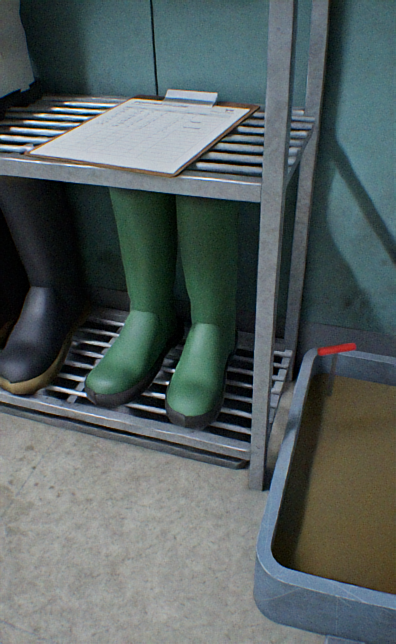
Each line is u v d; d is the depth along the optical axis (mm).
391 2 733
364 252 980
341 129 866
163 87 915
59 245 1037
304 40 804
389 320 1049
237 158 688
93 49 911
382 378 1049
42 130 797
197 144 711
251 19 809
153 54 886
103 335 1284
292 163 671
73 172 683
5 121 849
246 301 1128
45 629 766
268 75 540
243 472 990
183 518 917
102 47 904
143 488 967
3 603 798
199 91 900
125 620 780
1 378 997
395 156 865
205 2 813
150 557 862
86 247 1176
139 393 1001
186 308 1188
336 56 804
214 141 723
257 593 766
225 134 745
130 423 961
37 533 899
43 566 851
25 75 873
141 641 754
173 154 683
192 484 971
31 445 1054
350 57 798
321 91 812
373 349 1098
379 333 1071
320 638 750
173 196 918
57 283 1081
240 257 1068
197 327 990
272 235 645
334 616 706
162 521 913
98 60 920
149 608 795
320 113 836
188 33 849
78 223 1144
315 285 1053
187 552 867
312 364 1028
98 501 948
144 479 983
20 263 1181
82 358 1254
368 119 844
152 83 916
